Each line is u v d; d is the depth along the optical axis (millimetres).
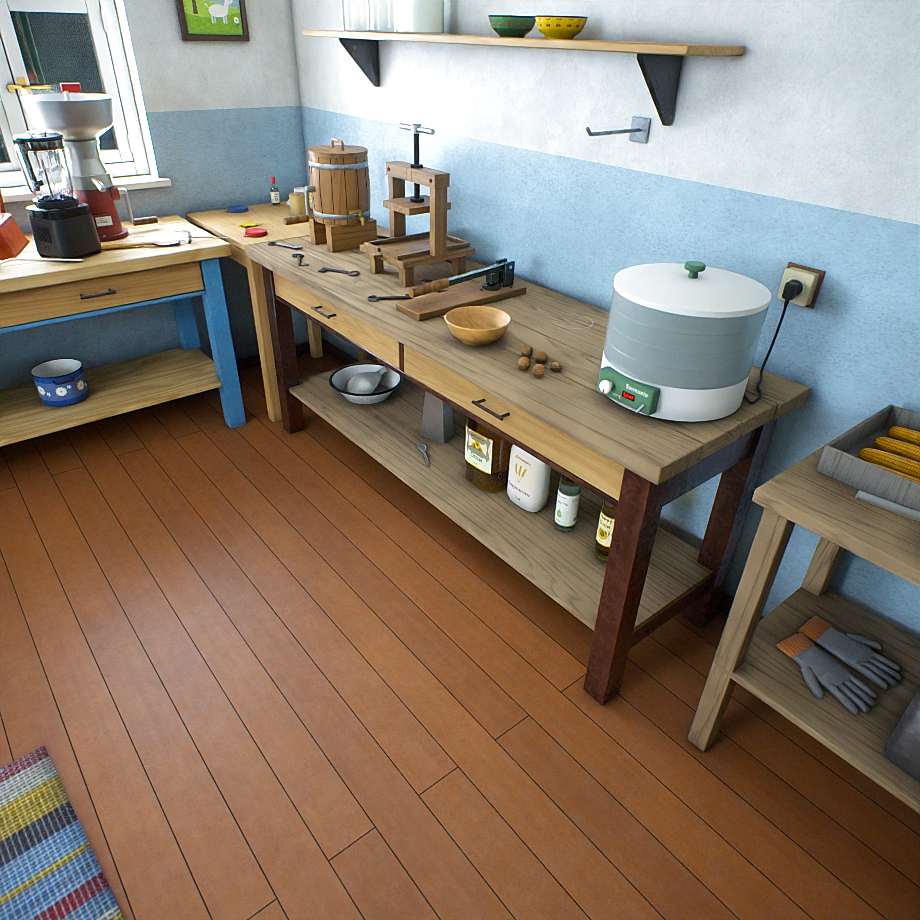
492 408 1778
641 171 1854
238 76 2907
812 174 1519
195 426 3006
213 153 2978
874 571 1706
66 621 2017
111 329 3030
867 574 1723
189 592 2132
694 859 1479
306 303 2441
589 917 1377
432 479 2304
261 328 2816
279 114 3082
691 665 1934
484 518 2127
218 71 2850
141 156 2896
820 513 1248
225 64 2855
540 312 2046
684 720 1778
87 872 1421
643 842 1507
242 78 2920
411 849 1482
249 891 1403
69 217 2308
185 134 2875
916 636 1676
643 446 1396
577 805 1576
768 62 1515
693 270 1440
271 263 2447
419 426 2608
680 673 1909
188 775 1615
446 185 2106
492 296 2099
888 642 1625
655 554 2000
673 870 1458
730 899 1412
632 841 1508
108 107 2403
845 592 1787
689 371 1510
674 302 1366
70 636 1969
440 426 2477
